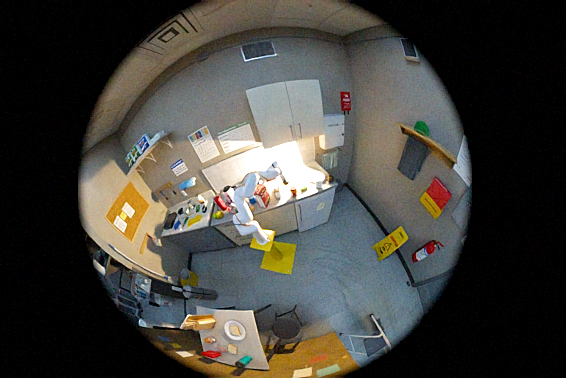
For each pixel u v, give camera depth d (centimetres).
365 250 120.1
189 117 90.2
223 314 52.7
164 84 50.0
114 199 42.2
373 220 148.1
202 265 159.4
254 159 145.5
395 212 98.0
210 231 134.1
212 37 31.9
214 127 107.8
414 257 45.2
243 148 133.5
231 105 97.6
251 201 125.7
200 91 76.3
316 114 95.6
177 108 77.5
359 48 38.5
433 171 31.9
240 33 39.4
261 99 79.1
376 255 106.0
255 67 74.8
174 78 51.9
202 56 46.6
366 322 38.4
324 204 138.9
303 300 98.3
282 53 66.4
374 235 129.5
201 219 129.9
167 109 72.1
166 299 76.1
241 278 137.7
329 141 134.3
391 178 98.9
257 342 31.1
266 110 86.4
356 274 100.8
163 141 93.0
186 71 53.3
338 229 162.6
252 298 111.1
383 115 77.2
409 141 52.4
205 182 149.2
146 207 105.9
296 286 116.3
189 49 32.7
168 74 44.1
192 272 137.6
